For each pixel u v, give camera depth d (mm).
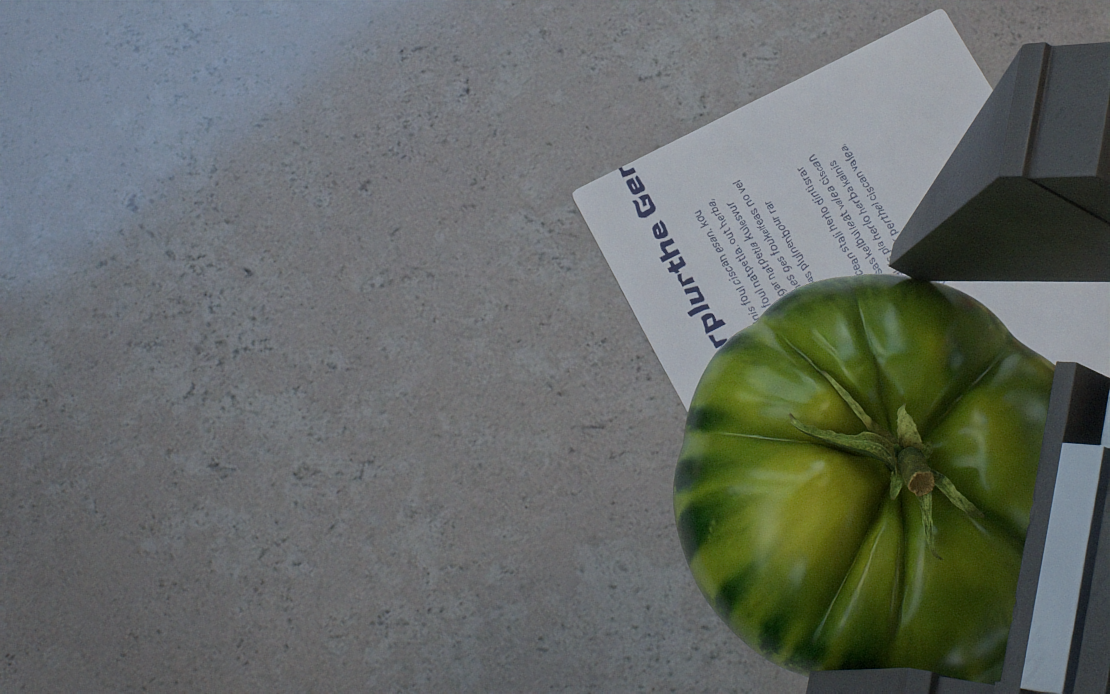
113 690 623
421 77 684
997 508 464
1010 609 458
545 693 623
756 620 463
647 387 652
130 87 683
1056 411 374
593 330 658
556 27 689
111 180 673
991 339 485
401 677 624
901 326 475
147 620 629
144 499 641
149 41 688
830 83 682
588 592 632
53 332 657
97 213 670
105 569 634
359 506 640
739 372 474
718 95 682
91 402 650
